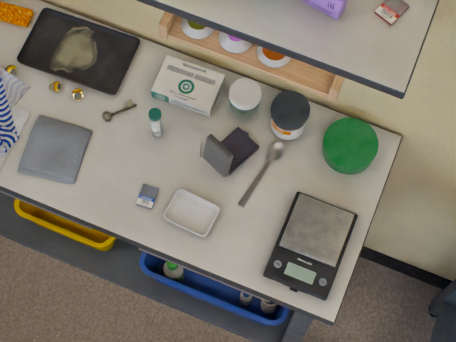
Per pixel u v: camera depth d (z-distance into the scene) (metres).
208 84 1.836
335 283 1.717
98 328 2.570
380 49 1.323
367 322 2.595
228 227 1.755
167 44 1.912
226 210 1.768
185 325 2.580
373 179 1.801
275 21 1.337
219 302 2.244
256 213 1.768
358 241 1.750
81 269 2.456
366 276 2.648
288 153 1.818
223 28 1.335
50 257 2.647
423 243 2.370
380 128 1.845
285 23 1.336
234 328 2.380
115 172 1.794
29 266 2.635
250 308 2.397
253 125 1.840
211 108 1.824
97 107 1.848
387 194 2.169
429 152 1.875
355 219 1.745
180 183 1.788
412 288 2.637
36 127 1.814
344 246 1.723
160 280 2.264
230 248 1.739
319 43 1.324
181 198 1.772
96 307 2.593
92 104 1.850
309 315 1.706
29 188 1.776
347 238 1.729
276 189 1.788
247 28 1.331
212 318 2.388
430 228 2.255
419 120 1.766
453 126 1.732
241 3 1.347
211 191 1.783
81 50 1.893
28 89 1.860
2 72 1.862
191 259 1.729
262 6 1.346
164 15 1.647
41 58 1.884
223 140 1.812
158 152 1.812
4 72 1.860
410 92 1.682
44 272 2.629
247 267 1.725
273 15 1.340
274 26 1.333
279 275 1.698
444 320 2.402
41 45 1.896
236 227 1.756
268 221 1.762
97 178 1.788
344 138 1.787
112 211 1.762
